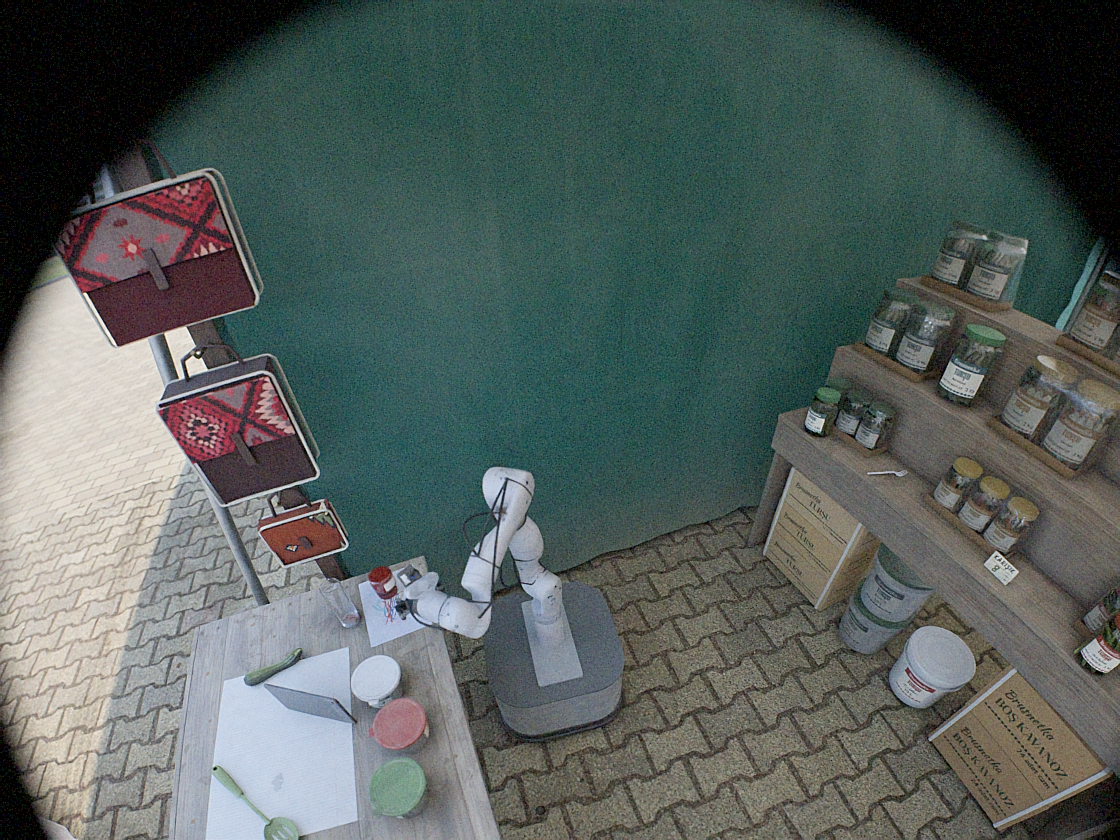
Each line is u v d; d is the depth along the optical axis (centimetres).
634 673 185.4
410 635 127.4
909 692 164.7
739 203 133.7
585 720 163.8
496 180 107.3
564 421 166.7
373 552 169.8
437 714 111.1
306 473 115.3
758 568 221.3
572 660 155.8
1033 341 119.8
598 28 92.5
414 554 178.5
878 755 156.8
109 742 163.1
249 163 85.6
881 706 169.8
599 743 166.0
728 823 144.8
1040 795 117.0
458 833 92.1
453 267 118.8
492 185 107.7
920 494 144.4
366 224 104.9
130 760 158.1
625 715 173.2
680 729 168.5
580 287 136.6
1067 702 101.9
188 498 277.1
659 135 115.1
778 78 111.3
